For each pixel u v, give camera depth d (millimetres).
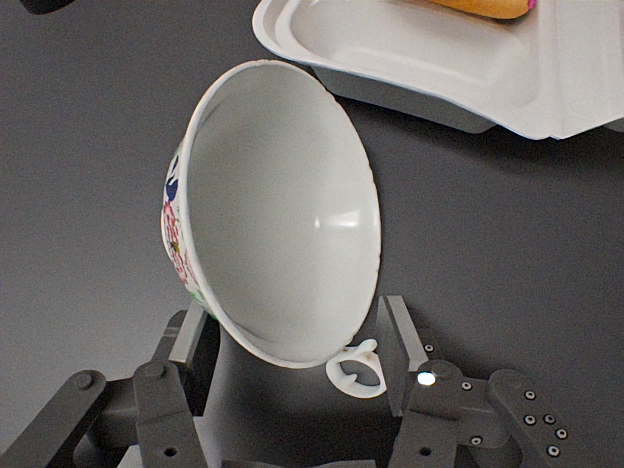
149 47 225
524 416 79
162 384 92
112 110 210
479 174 182
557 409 144
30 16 258
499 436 91
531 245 169
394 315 123
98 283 176
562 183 178
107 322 169
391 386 116
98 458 89
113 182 193
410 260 170
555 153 184
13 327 171
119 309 171
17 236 188
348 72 144
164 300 171
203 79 211
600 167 180
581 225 170
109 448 92
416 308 164
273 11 164
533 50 161
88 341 167
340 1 187
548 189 177
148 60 221
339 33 201
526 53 166
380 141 190
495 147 186
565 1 167
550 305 159
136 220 185
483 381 99
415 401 87
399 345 109
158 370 94
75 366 163
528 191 177
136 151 198
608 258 164
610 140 185
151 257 178
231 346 163
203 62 216
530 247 168
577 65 152
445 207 177
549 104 145
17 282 179
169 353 110
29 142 209
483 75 194
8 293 177
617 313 155
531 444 73
